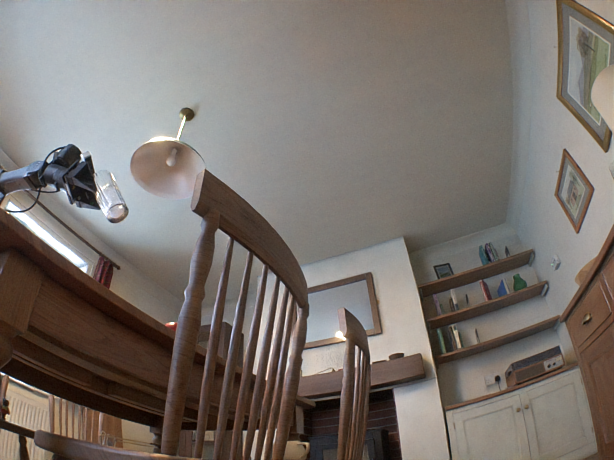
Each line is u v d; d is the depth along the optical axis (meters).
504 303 2.618
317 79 1.974
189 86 1.971
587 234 1.609
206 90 2.002
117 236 3.049
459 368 2.590
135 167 1.768
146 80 1.911
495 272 2.859
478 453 1.817
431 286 2.961
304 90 2.031
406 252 3.042
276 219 2.930
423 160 2.465
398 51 1.819
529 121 2.043
